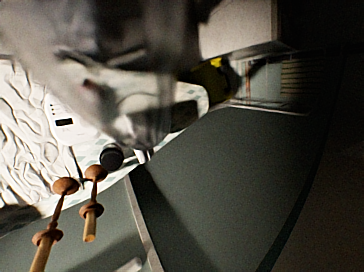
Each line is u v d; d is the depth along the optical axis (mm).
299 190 349
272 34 676
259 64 1298
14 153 182
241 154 609
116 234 304
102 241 285
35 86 182
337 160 424
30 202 209
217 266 219
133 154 341
